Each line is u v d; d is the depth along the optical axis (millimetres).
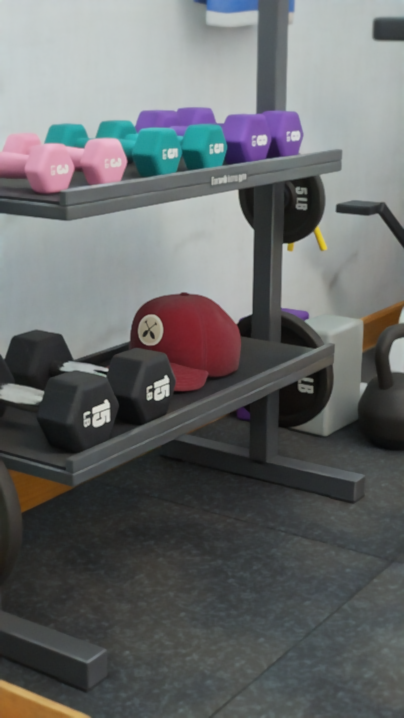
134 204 1431
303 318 2450
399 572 1752
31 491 1991
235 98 2371
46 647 1446
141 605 1643
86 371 1633
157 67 2132
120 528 1905
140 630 1573
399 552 1822
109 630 1572
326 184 2765
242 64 2374
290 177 1750
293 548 1834
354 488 2009
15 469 1465
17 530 1395
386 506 2004
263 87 1940
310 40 2596
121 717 1367
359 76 2826
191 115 1895
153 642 1541
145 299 2213
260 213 1996
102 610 1628
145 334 1762
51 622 1592
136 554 1808
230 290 2469
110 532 1889
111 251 2101
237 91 2373
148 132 1559
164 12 2124
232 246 2449
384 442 2270
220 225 2397
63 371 1655
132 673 1464
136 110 2099
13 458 1464
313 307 2805
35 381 1655
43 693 1417
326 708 1389
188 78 2221
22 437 1528
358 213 2537
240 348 1854
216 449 2161
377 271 3087
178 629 1576
